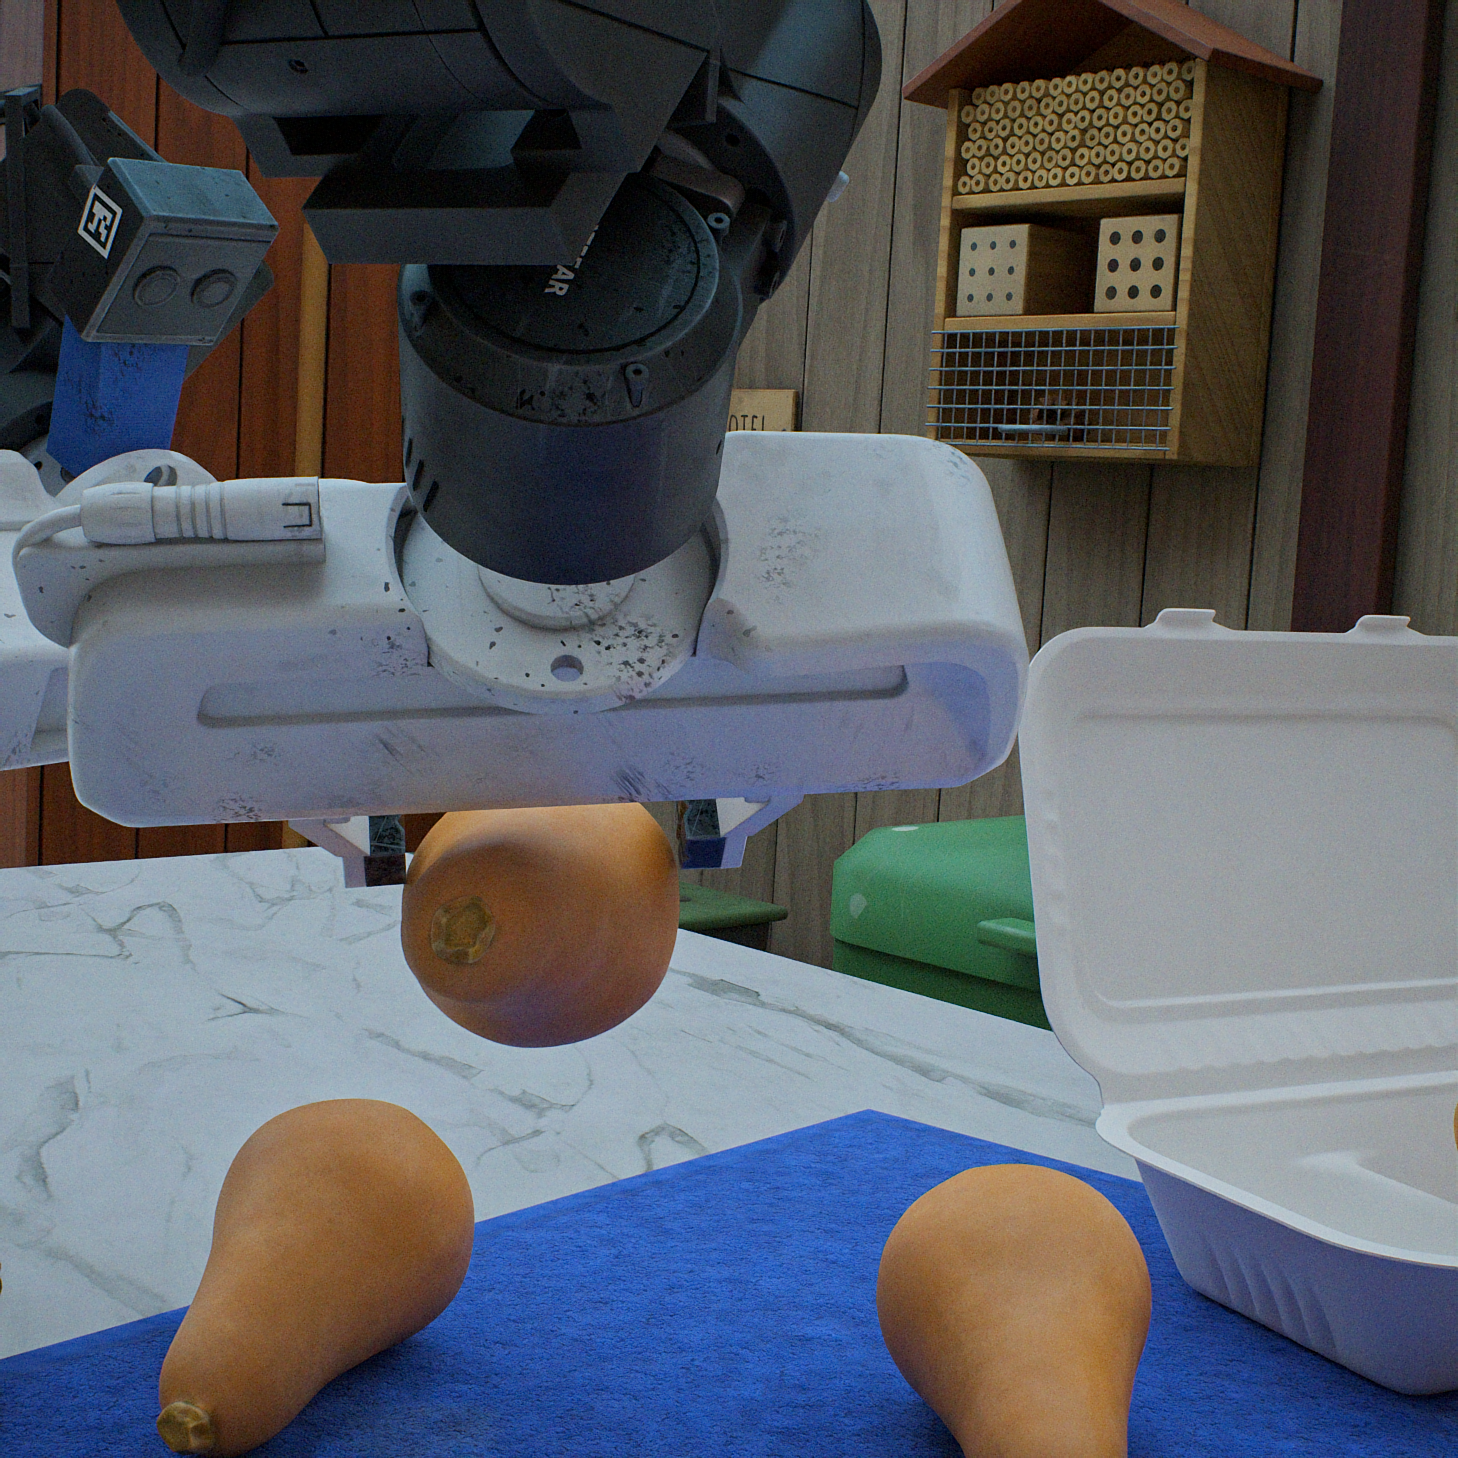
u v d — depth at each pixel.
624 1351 0.611
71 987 1.016
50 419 0.599
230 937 1.144
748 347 2.230
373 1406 0.565
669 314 0.372
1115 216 1.857
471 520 0.395
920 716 0.475
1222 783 0.766
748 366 2.230
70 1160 0.764
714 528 0.450
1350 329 1.703
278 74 0.334
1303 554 1.740
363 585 0.430
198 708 0.444
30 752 0.521
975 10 2.000
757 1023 1.020
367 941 1.153
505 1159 0.792
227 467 2.274
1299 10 1.758
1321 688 0.788
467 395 0.370
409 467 0.406
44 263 0.607
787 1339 0.626
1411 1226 0.689
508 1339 0.615
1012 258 1.839
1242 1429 0.581
